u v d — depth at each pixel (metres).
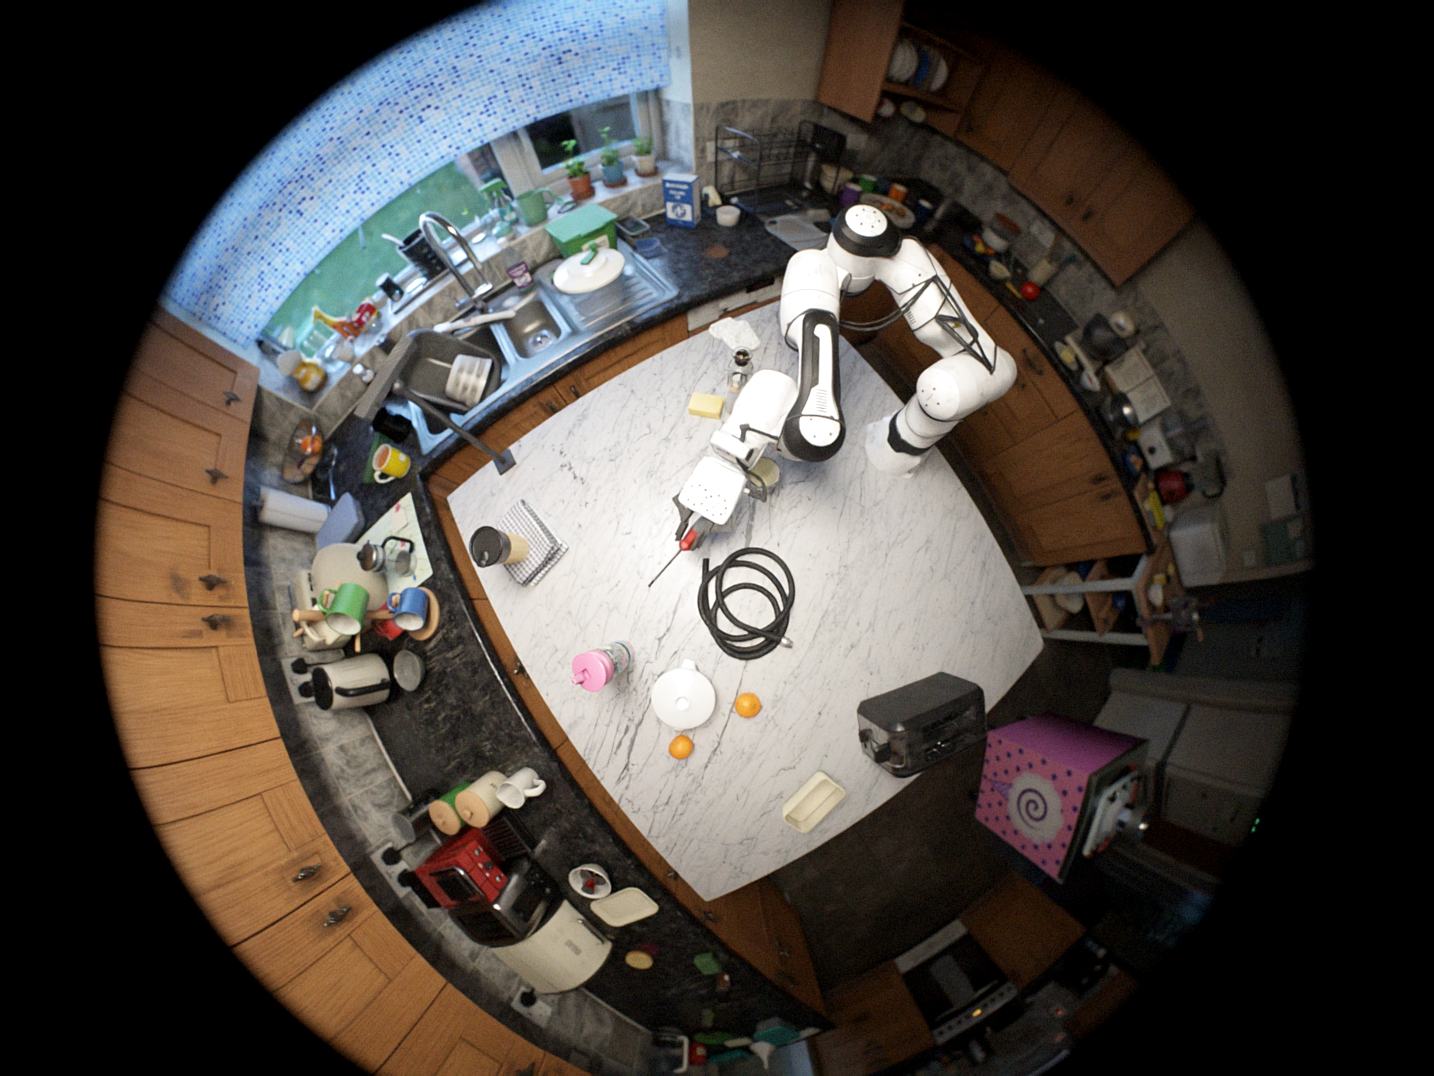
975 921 1.156
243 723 0.222
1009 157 0.411
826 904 1.396
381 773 0.622
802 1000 0.617
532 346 0.931
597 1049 0.365
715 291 0.823
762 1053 0.462
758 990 0.570
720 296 0.884
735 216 0.822
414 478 0.767
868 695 0.710
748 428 0.501
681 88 0.426
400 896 0.411
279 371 0.520
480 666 0.706
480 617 0.796
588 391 0.984
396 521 0.739
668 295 0.820
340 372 0.689
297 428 0.664
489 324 0.830
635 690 0.721
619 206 0.789
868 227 0.326
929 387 0.430
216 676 0.200
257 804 0.174
